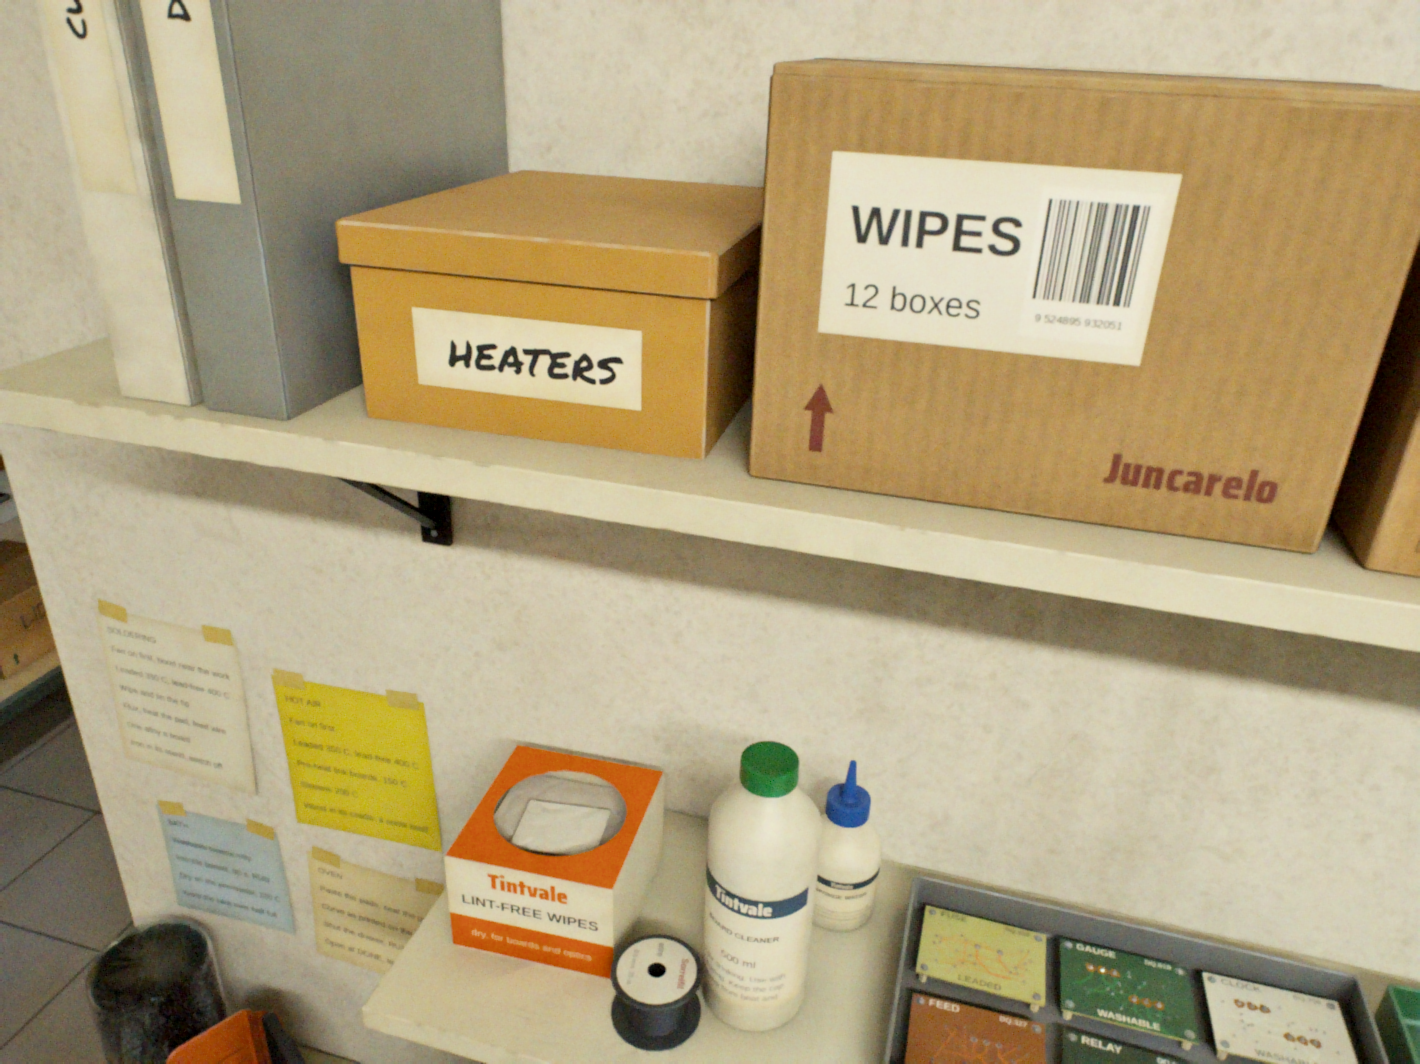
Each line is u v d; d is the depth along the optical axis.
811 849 0.599
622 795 0.727
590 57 0.610
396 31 0.506
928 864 0.786
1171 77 0.379
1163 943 0.701
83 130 0.438
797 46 0.576
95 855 2.401
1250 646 0.646
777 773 0.585
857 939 0.720
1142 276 0.361
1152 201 0.350
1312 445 0.370
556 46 0.613
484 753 0.867
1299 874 0.702
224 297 0.453
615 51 0.605
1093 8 0.530
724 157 0.612
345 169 0.484
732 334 0.469
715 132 0.608
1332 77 0.514
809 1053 0.638
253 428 0.463
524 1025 0.648
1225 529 0.390
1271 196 0.341
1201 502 0.388
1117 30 0.531
